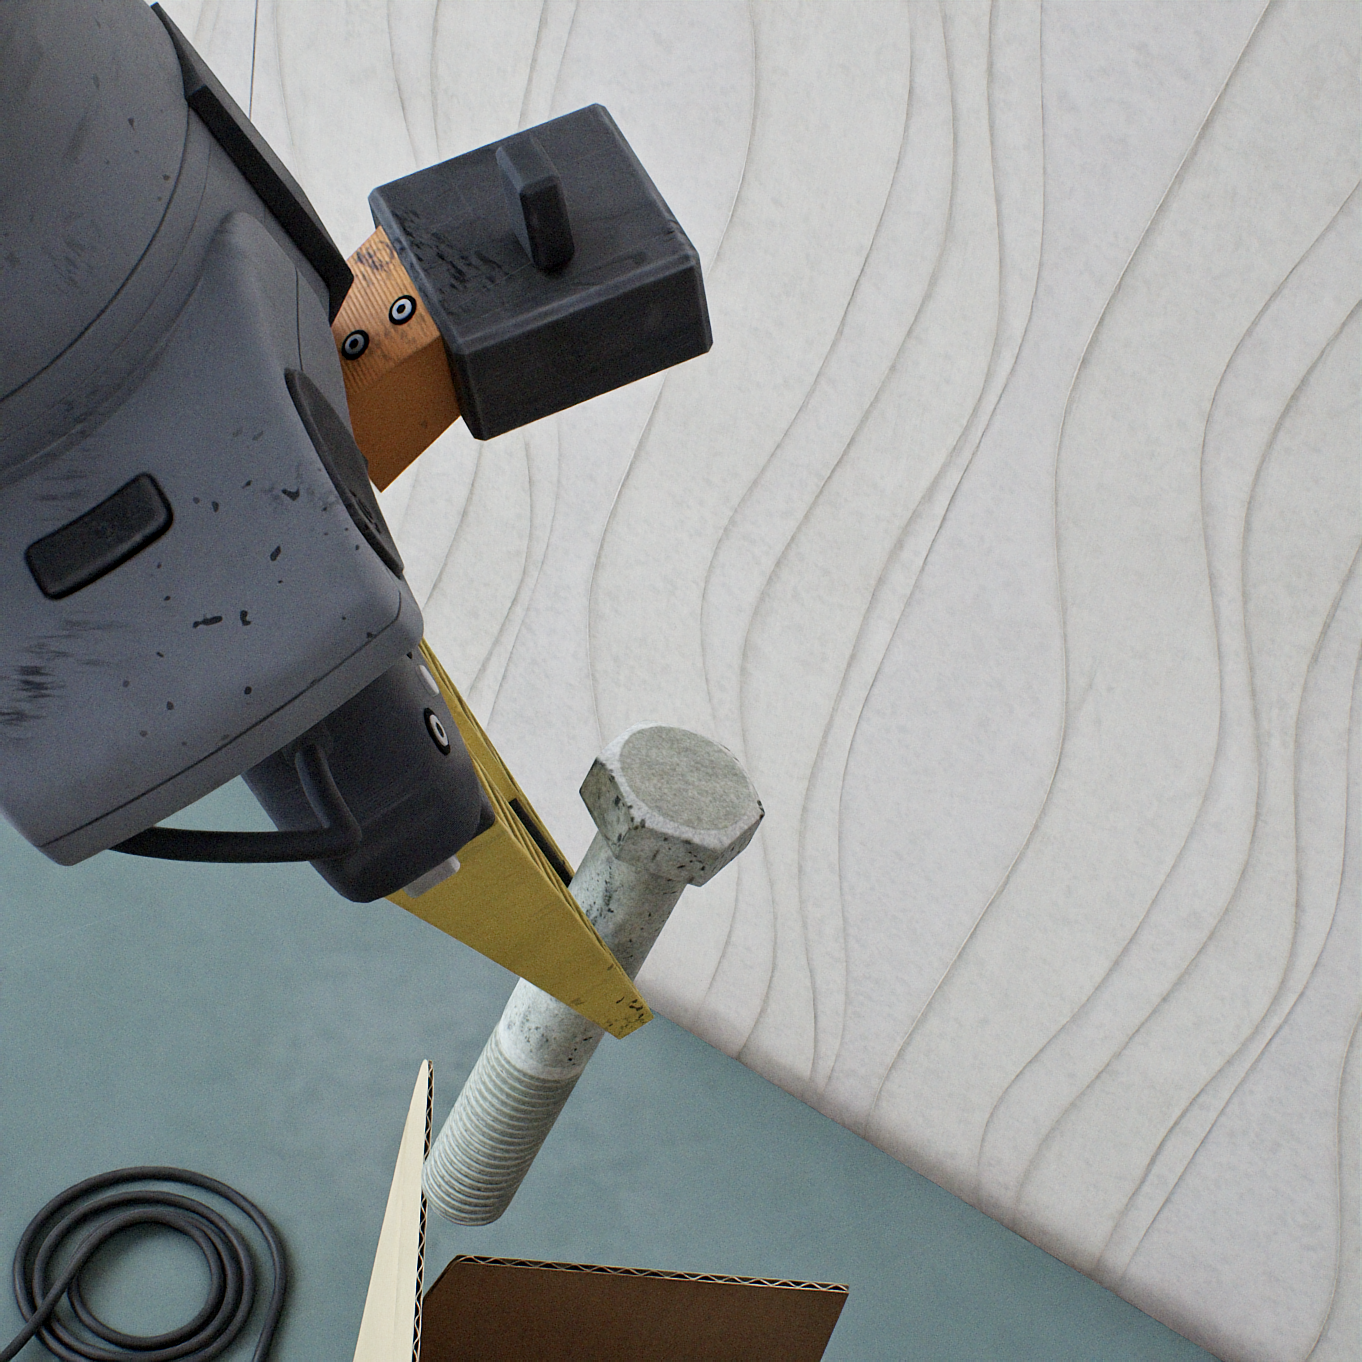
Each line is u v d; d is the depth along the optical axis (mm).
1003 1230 1238
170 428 517
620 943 718
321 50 1143
